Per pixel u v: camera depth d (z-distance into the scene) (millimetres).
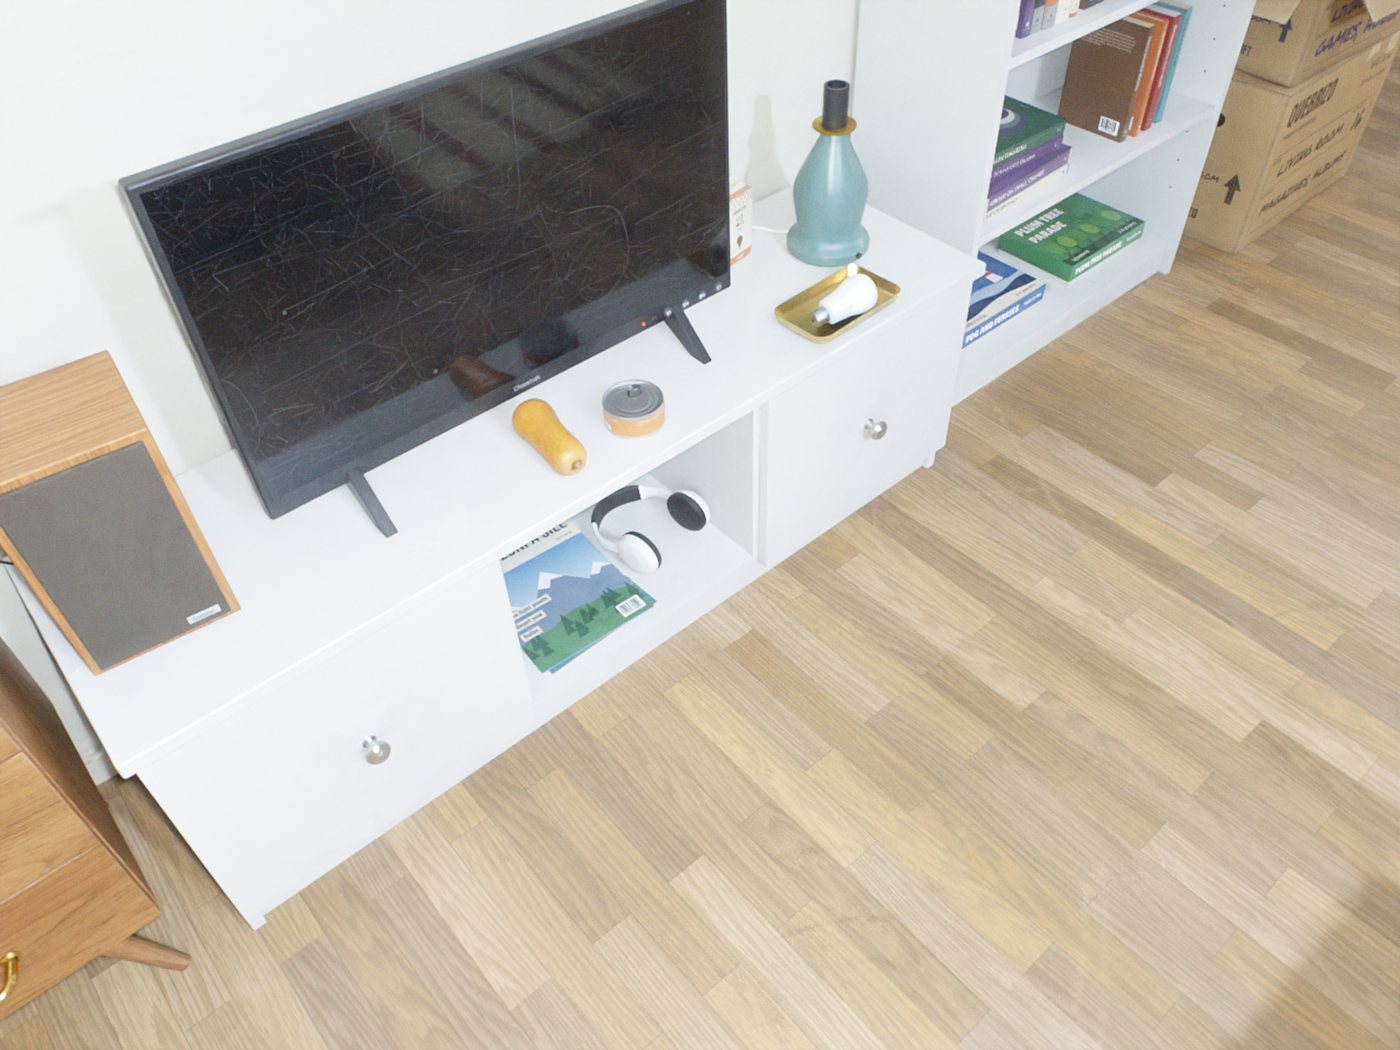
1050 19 1737
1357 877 1466
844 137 1636
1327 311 2387
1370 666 1711
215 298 1100
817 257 1726
